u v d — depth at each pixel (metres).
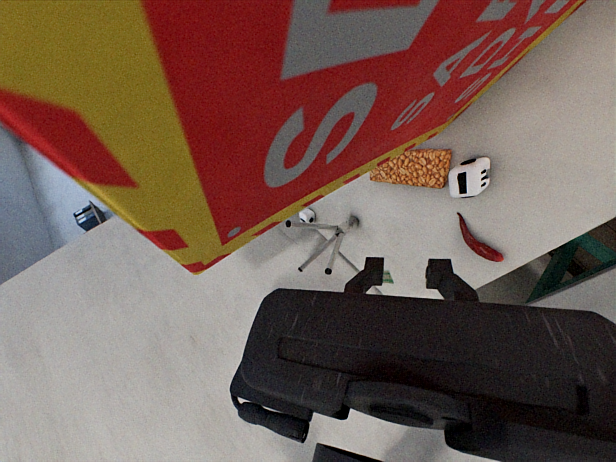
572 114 0.129
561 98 0.129
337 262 0.566
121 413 0.404
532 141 0.156
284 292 0.143
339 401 0.091
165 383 0.432
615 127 0.117
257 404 0.115
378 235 0.389
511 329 0.088
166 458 0.382
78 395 0.408
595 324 0.077
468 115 0.179
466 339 0.091
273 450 0.403
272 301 0.140
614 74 0.104
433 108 0.120
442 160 0.213
